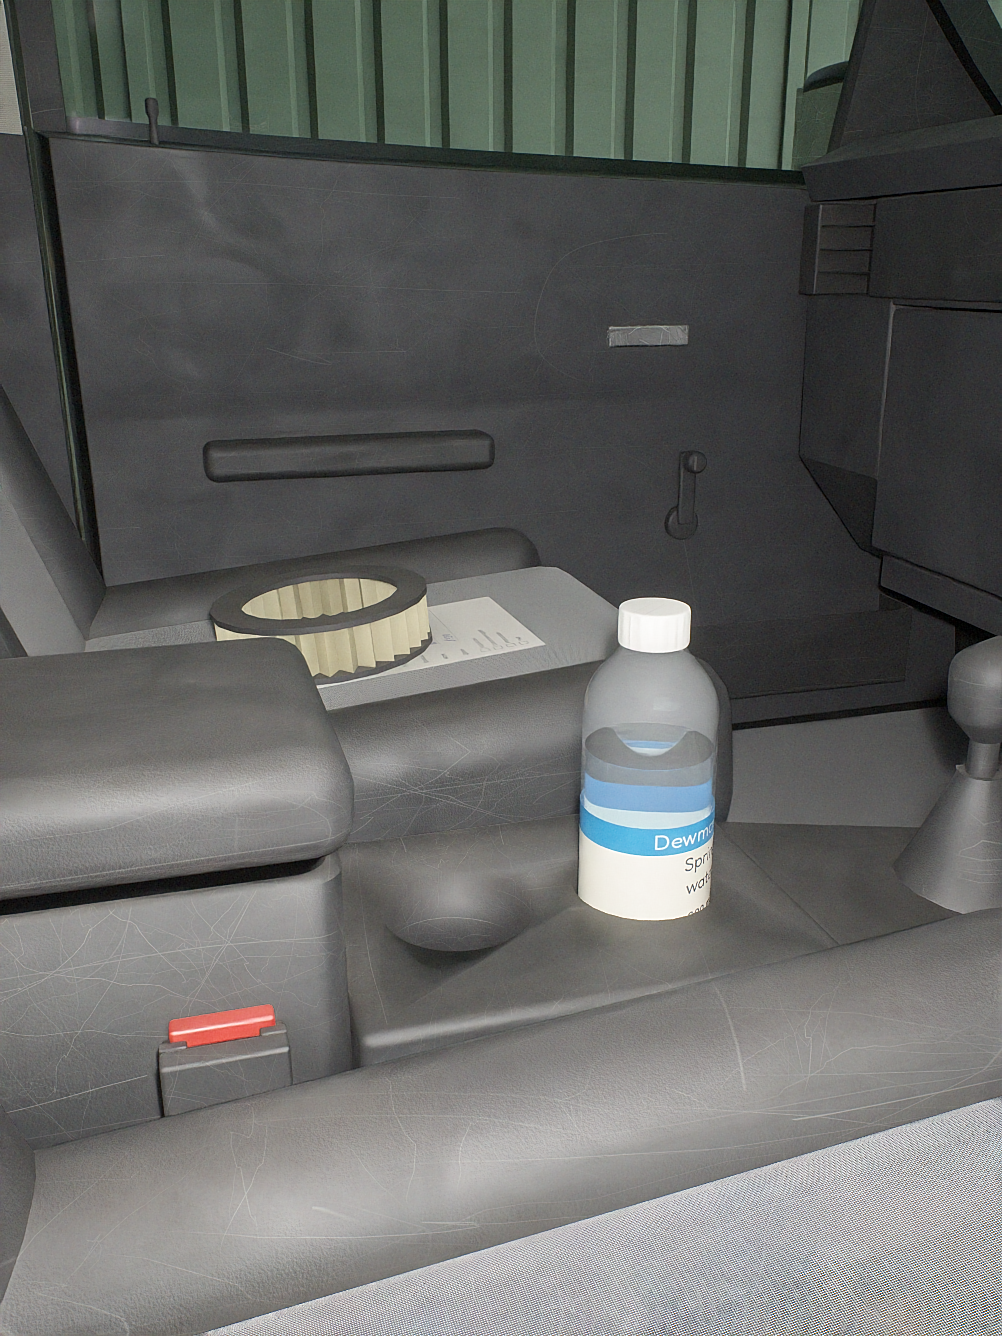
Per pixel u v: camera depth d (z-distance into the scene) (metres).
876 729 1.554
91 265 1.172
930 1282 0.346
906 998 0.430
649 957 0.553
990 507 1.094
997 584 1.095
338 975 0.486
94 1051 0.462
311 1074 0.493
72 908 0.445
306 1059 0.490
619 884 0.586
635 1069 0.407
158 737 0.473
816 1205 0.377
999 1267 0.349
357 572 0.982
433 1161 0.383
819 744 1.507
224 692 0.523
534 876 0.627
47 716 0.496
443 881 0.631
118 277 1.183
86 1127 0.472
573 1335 0.340
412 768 0.714
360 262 1.245
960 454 1.128
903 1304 0.340
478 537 1.142
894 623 1.522
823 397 1.356
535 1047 0.418
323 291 1.246
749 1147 0.401
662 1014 0.429
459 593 1.060
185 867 0.451
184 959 0.460
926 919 0.631
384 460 1.297
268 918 0.465
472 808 0.732
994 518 1.090
